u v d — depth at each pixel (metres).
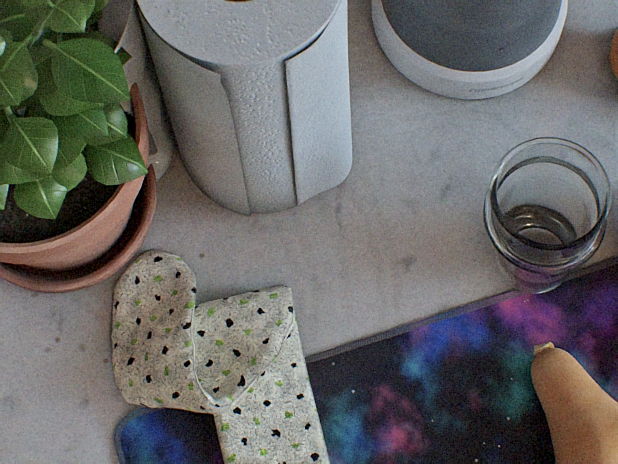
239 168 0.941
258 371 0.971
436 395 0.994
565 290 1.013
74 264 0.992
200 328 0.991
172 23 0.793
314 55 0.809
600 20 1.072
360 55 1.067
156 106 0.958
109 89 0.725
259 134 0.889
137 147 0.896
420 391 0.995
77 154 0.810
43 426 0.996
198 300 1.019
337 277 1.021
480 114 1.053
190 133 0.920
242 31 0.791
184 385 0.960
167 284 1.009
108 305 1.019
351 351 1.004
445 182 1.039
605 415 0.933
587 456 0.919
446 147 1.046
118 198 0.889
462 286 1.018
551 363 0.968
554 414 0.954
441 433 0.987
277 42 0.789
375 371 1.000
